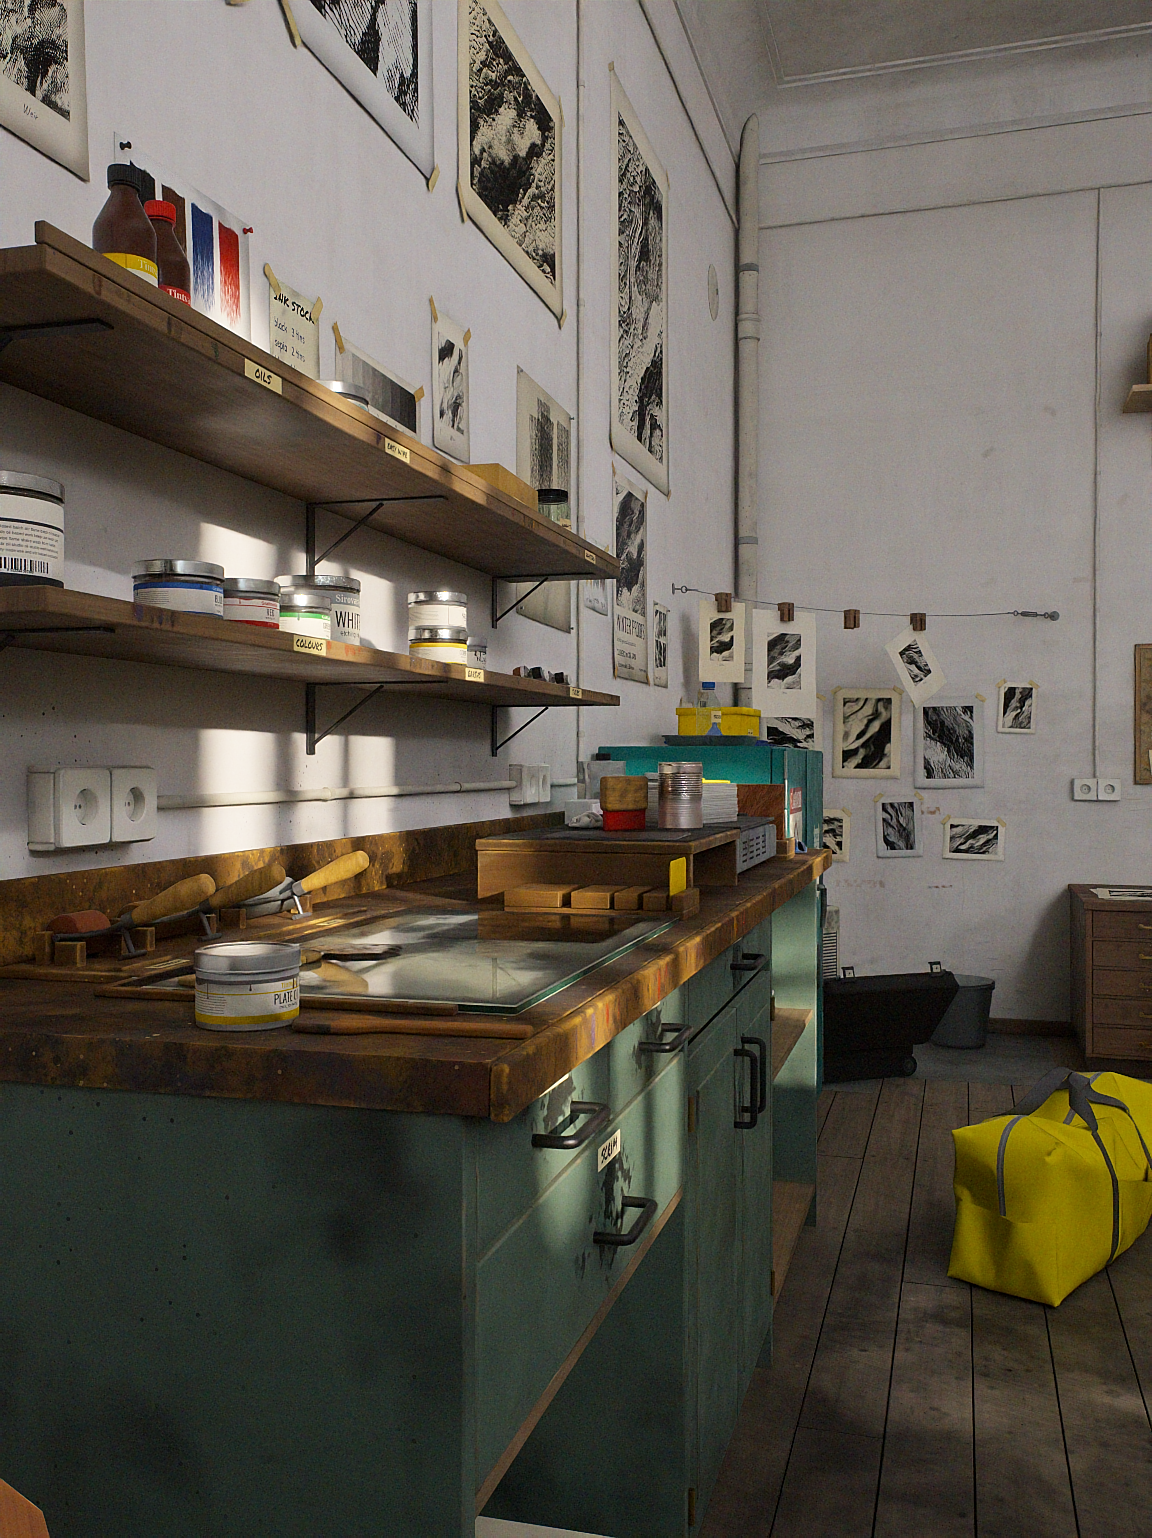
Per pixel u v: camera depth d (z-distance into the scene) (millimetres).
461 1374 945
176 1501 1009
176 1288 1009
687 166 4757
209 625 1289
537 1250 1105
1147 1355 2513
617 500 3802
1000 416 5463
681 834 1987
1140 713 5307
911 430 5561
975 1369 2448
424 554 2448
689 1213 1716
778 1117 3205
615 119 3776
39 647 1391
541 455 3116
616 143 3787
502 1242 1022
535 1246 1100
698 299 4961
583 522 3404
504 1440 1027
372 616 2233
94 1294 1029
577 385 3415
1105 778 5327
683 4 4581
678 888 1805
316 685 2005
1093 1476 2091
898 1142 3892
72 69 1486
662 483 4355
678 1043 1460
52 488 1199
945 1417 2271
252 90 1862
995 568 5470
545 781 3037
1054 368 5405
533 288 3045
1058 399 5401
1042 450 5419
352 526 2160
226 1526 998
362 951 1376
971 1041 5156
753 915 2001
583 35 3399
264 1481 989
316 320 2036
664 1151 1573
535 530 2267
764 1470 2100
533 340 3066
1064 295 5394
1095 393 5363
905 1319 2663
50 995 1196
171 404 1455
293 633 1451
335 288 2103
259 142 1879
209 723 1752
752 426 5648
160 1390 1013
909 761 5568
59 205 1467
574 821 2225
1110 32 5136
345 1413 970
